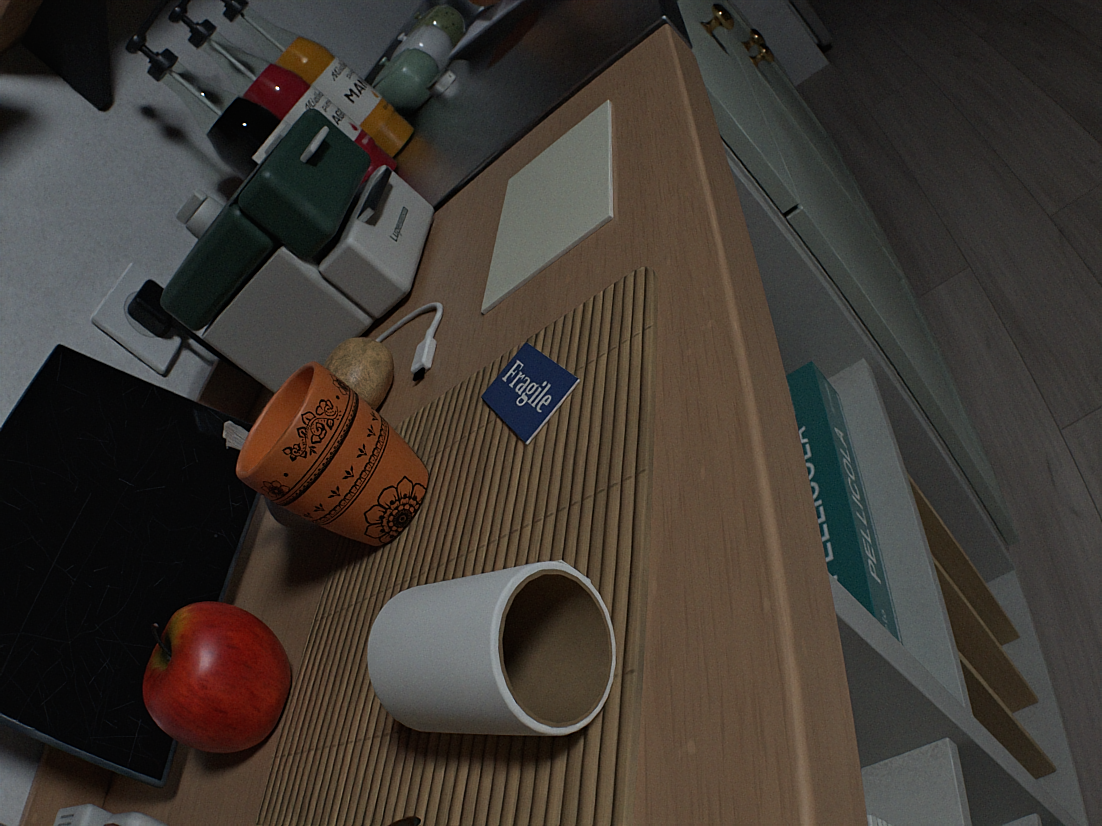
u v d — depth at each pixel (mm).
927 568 525
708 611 201
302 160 512
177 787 366
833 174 1157
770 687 173
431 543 319
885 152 1784
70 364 468
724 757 170
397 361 486
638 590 221
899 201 1647
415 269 554
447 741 238
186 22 765
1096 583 894
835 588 311
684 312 291
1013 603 876
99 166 703
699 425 248
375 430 331
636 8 602
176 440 476
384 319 560
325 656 328
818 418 621
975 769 422
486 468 323
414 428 400
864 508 578
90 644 367
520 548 273
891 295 1002
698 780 171
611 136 454
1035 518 1022
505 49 890
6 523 381
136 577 405
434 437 376
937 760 380
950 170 1575
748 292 298
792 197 637
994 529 910
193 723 297
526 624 229
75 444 436
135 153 751
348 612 336
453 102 909
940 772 374
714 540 215
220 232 505
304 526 400
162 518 437
